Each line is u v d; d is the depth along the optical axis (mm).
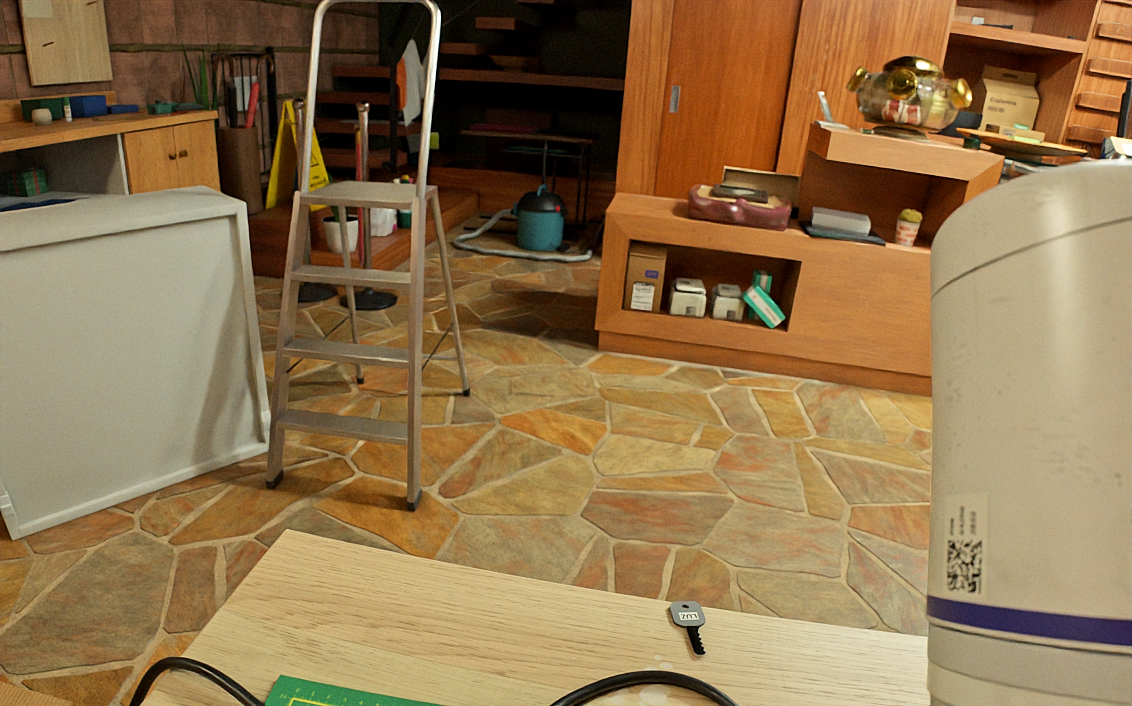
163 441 1781
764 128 3665
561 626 447
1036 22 3634
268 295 3276
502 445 2146
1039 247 177
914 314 2520
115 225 1486
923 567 1689
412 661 411
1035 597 161
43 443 1544
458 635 434
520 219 4224
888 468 2140
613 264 2684
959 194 2346
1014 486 172
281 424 1807
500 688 397
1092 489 156
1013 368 178
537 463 2065
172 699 365
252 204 3439
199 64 3336
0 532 1566
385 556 499
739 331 2698
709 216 2543
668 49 3556
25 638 1280
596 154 5757
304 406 2289
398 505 1829
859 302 2547
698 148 3787
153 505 1734
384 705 376
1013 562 168
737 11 3428
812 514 1893
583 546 1723
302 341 1824
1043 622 157
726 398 2542
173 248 1623
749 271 2901
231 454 1943
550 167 5243
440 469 2002
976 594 176
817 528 1833
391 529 1734
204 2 3443
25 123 2373
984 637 173
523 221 4205
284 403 1844
